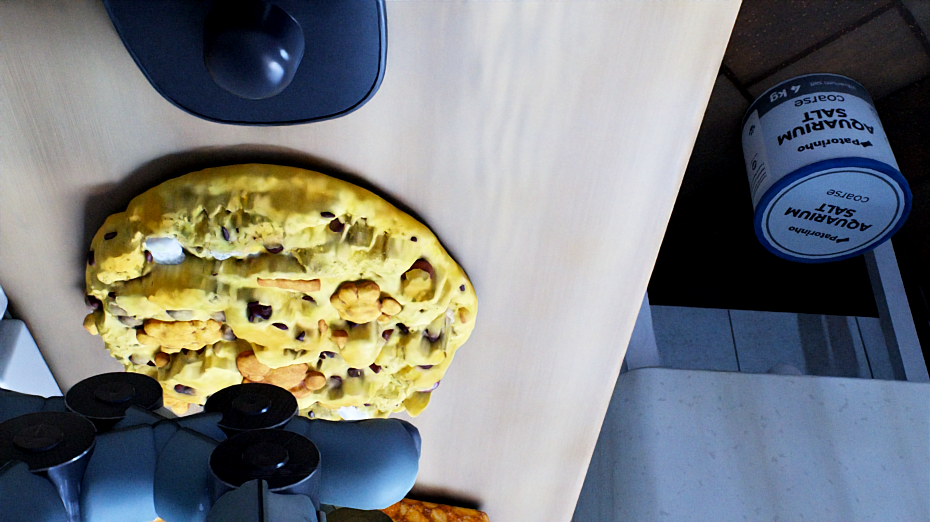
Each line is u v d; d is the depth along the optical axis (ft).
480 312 0.908
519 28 0.671
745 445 2.896
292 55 0.629
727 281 5.424
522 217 0.811
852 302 5.388
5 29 0.681
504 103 0.720
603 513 3.011
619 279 0.868
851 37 4.261
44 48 0.692
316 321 0.834
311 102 0.687
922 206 5.026
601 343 0.940
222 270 0.796
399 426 0.591
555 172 0.772
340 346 0.841
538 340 0.939
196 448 0.549
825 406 3.005
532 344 0.944
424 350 0.866
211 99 0.687
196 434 0.557
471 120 0.733
